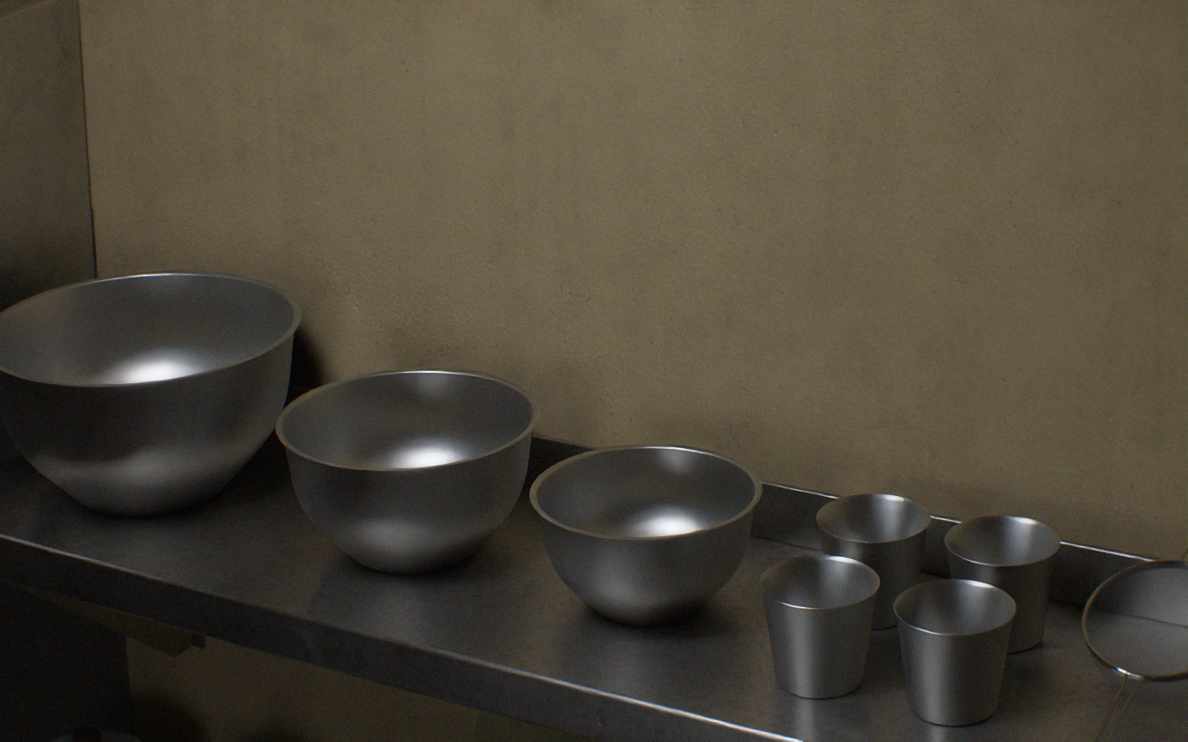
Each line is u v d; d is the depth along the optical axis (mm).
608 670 1745
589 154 1930
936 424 1839
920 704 1663
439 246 2017
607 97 1912
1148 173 1717
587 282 1957
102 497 1964
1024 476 1814
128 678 2291
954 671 1642
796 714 1681
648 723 1705
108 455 1924
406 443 1988
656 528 1881
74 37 2141
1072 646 1750
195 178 2123
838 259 1848
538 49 1932
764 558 1892
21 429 1952
